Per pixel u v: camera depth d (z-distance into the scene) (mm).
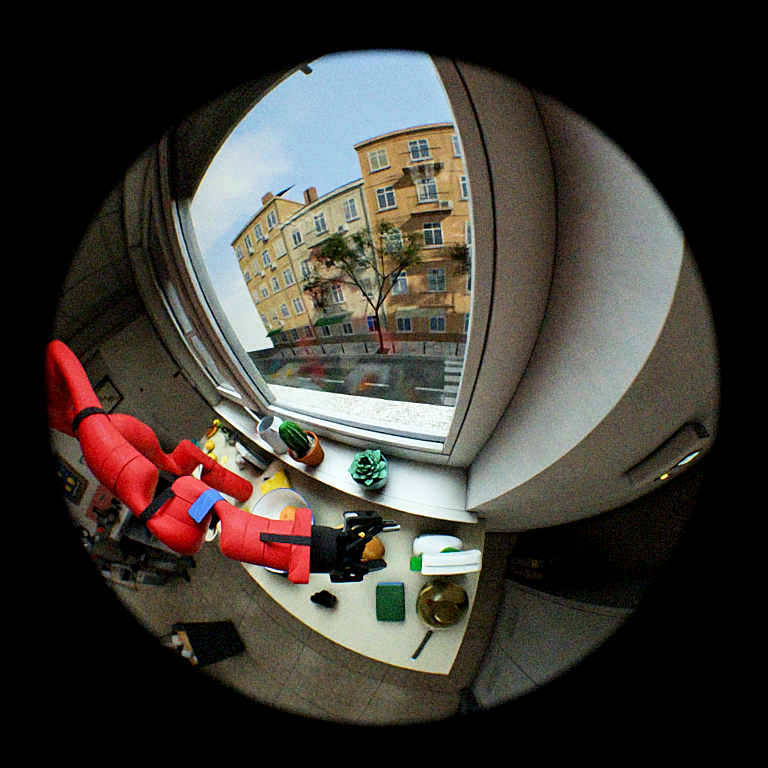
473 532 268
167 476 611
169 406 695
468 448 254
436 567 103
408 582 204
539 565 269
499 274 86
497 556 557
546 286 73
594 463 53
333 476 350
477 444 238
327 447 422
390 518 345
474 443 239
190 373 562
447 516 240
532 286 79
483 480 201
